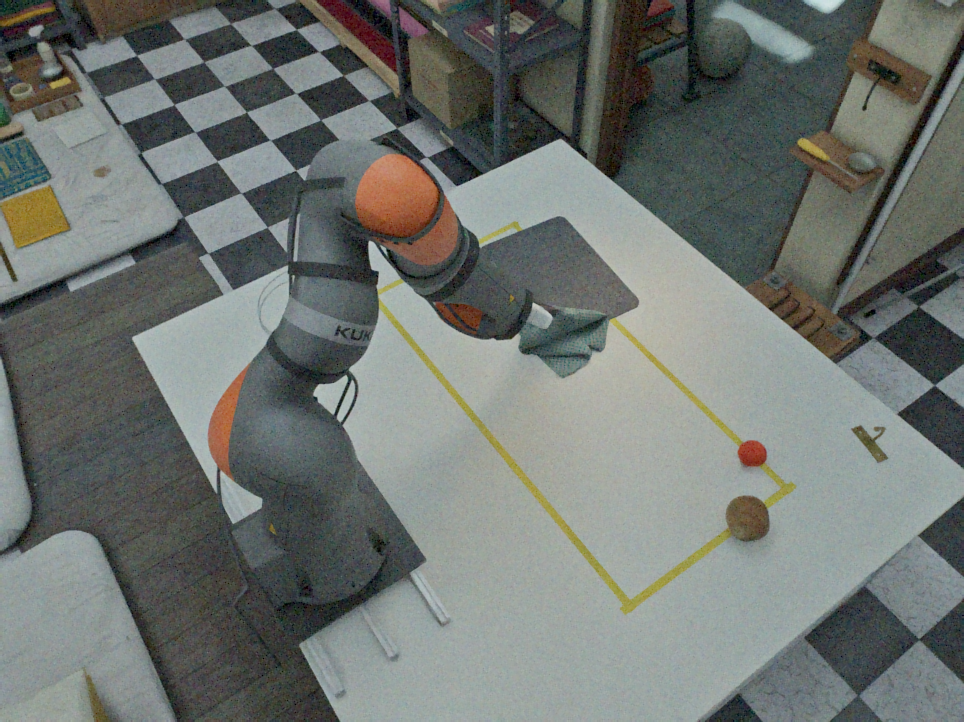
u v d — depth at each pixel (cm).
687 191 320.6
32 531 232.2
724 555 151.6
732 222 309.2
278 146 341.3
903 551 225.8
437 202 108.8
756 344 182.8
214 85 369.5
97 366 269.0
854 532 154.2
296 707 201.6
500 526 155.8
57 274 288.8
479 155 315.2
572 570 150.1
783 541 153.2
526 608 145.8
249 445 114.7
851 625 213.2
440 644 142.0
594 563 150.9
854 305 272.9
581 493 160.0
